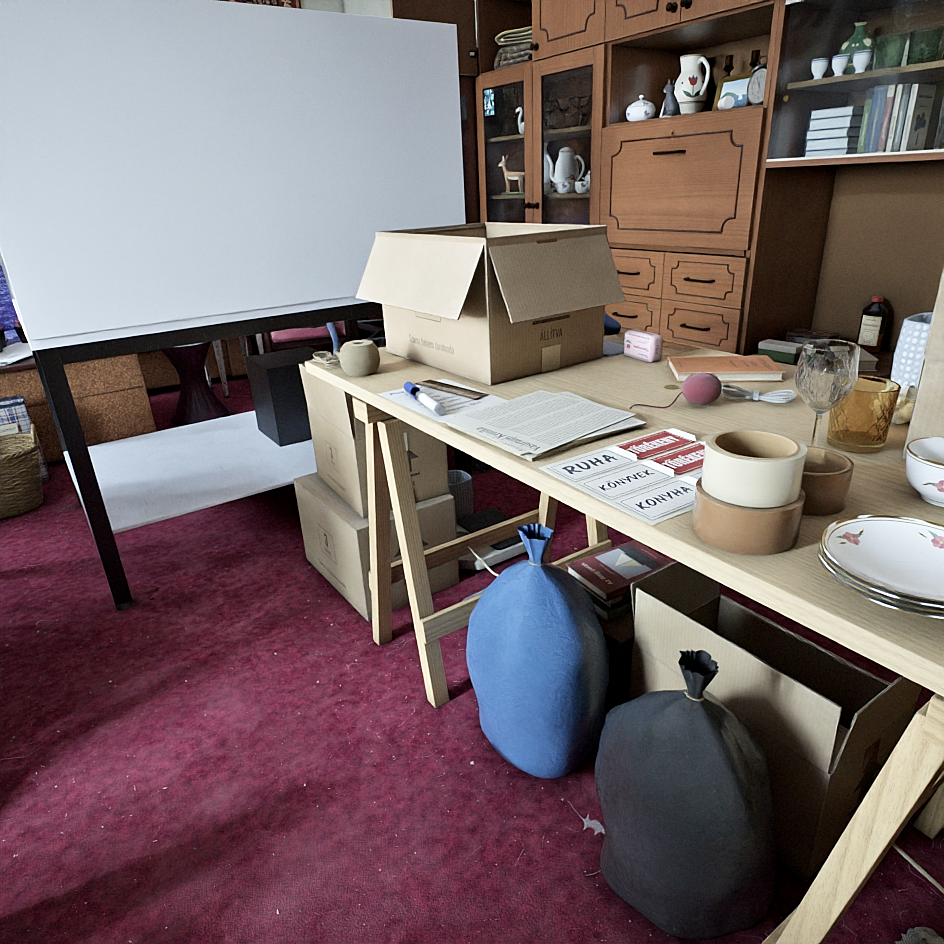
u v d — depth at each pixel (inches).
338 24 70.35
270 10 66.38
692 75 99.95
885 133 76.34
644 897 40.18
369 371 52.51
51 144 59.77
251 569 84.07
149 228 66.14
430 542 74.41
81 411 119.15
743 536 25.46
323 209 75.35
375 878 45.77
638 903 41.22
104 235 64.16
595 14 97.28
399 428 54.20
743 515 25.15
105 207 63.52
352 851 47.71
